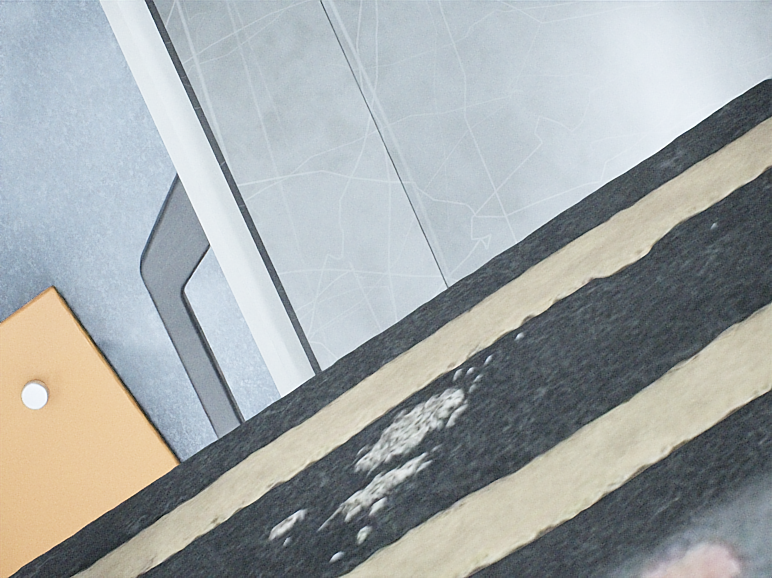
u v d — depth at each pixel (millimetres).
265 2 341
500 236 354
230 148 343
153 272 645
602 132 353
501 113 350
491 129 350
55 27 1167
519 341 133
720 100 355
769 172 129
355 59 345
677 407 110
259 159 345
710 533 97
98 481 1204
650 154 355
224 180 354
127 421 1200
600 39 350
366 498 128
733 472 100
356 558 122
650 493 104
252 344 1215
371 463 132
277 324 359
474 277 149
